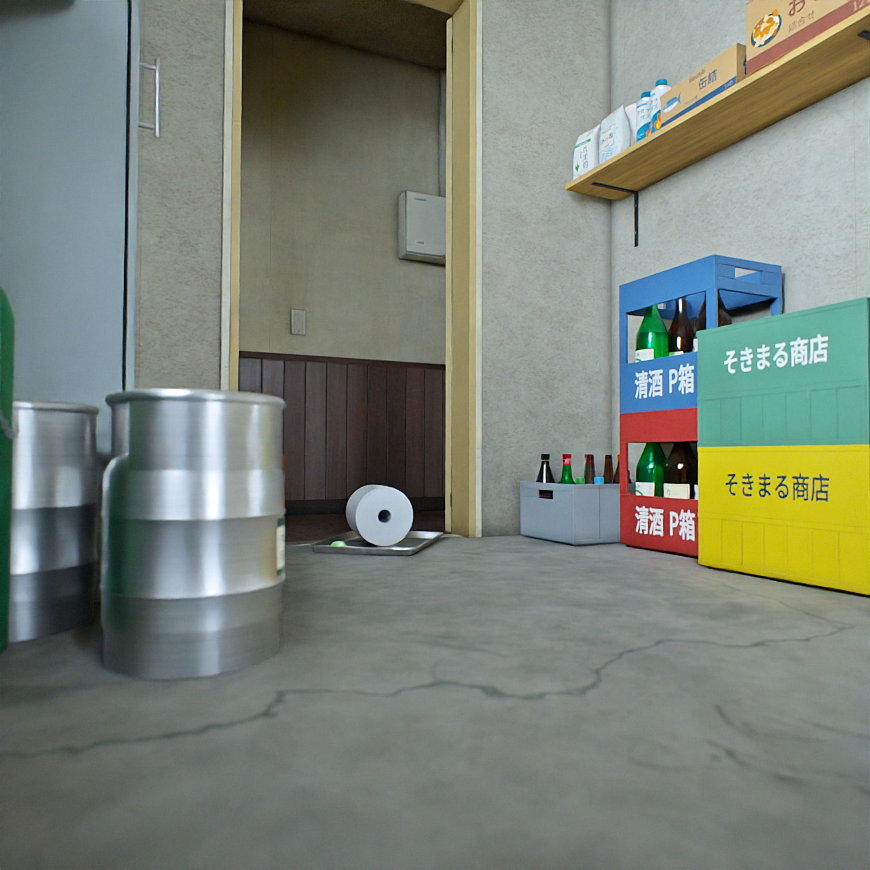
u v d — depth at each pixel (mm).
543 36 2648
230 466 921
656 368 2100
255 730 724
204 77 2108
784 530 1586
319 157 3471
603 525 2284
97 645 1047
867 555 1416
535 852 502
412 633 1124
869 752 675
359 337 3539
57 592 1108
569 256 2676
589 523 2258
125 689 850
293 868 482
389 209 3627
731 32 2240
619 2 2738
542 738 706
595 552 2092
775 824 542
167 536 889
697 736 712
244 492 931
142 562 891
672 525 2031
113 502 918
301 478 3394
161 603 886
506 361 2544
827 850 506
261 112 3352
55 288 1340
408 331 3657
